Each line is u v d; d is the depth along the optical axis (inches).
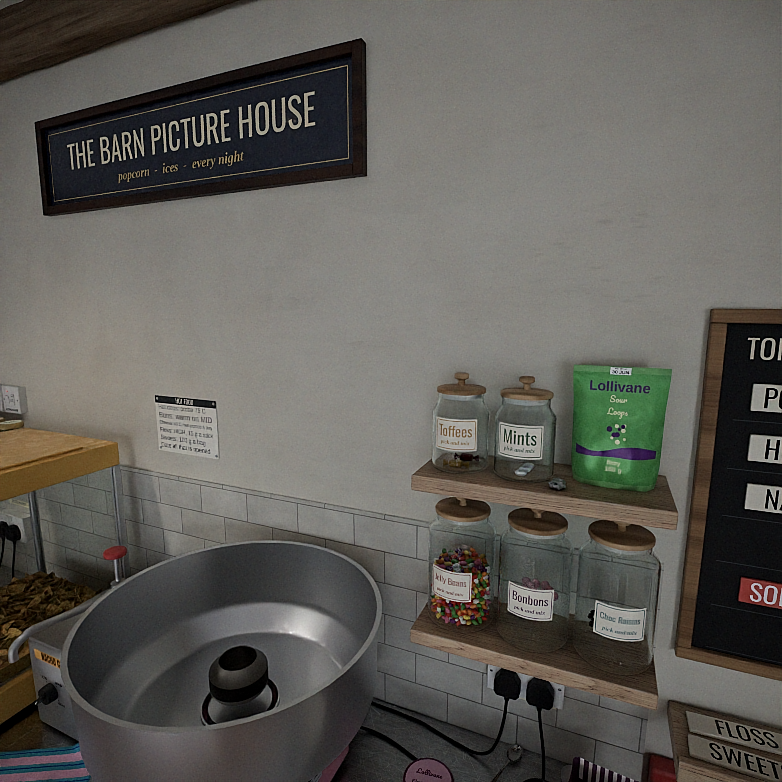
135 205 48.13
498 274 35.06
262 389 45.08
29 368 58.97
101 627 33.90
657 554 33.49
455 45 33.93
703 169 29.27
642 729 35.31
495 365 36.11
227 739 24.04
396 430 40.16
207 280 45.82
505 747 39.56
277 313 43.19
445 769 33.71
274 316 43.37
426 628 34.55
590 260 32.52
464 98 34.22
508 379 35.87
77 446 46.86
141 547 54.86
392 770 37.56
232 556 42.43
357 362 40.69
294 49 38.86
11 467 41.34
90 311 53.02
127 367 51.93
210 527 49.97
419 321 37.99
